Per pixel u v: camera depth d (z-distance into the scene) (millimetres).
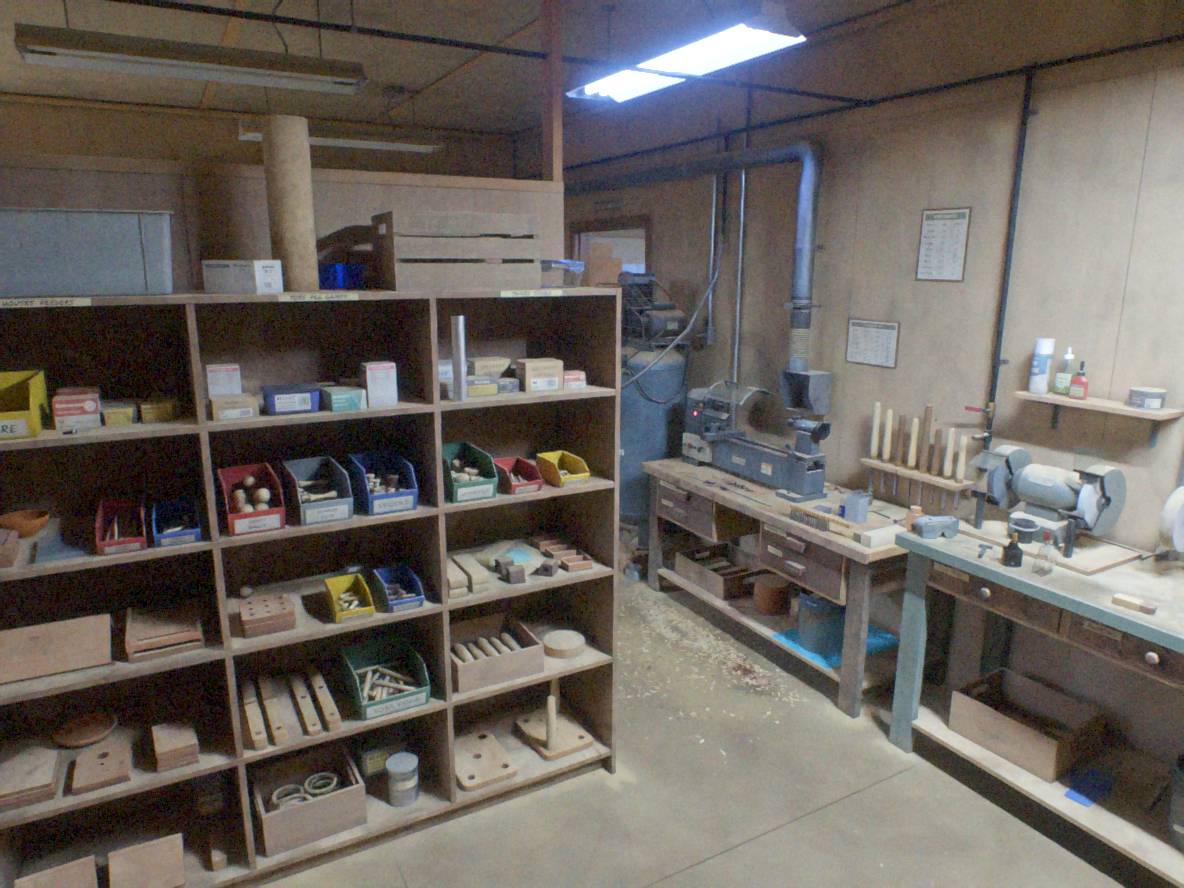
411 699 2411
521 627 2767
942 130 3194
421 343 2288
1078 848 2483
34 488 2175
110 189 2133
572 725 2938
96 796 2012
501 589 2505
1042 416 2958
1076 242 2780
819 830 2569
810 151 3663
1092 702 2903
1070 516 2551
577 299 2693
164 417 2009
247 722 2334
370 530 2675
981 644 3291
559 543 2885
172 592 2405
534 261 2370
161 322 2247
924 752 2981
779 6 2530
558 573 2635
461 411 2751
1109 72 2623
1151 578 2447
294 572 2576
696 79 3007
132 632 2087
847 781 2814
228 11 2217
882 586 3270
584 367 2701
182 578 2411
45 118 5165
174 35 3776
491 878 2364
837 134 3674
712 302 4628
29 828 2336
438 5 3345
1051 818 2621
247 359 2379
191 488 2373
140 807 2483
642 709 3270
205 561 2434
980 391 3173
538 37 3823
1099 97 2659
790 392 3986
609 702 2804
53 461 2184
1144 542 2688
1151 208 2559
